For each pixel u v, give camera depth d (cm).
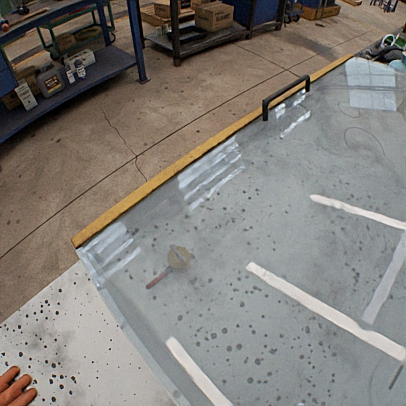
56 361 29.4
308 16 312.2
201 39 221.4
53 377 28.0
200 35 218.8
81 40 225.9
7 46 286.2
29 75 151.9
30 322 32.1
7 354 28.7
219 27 235.1
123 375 29.4
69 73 160.2
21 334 30.9
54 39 189.5
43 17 106.4
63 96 162.1
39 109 155.1
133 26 154.9
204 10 217.9
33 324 32.0
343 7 413.6
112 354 30.9
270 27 262.2
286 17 289.8
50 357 29.6
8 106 153.5
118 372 29.5
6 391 24.5
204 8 218.2
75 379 28.3
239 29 240.4
